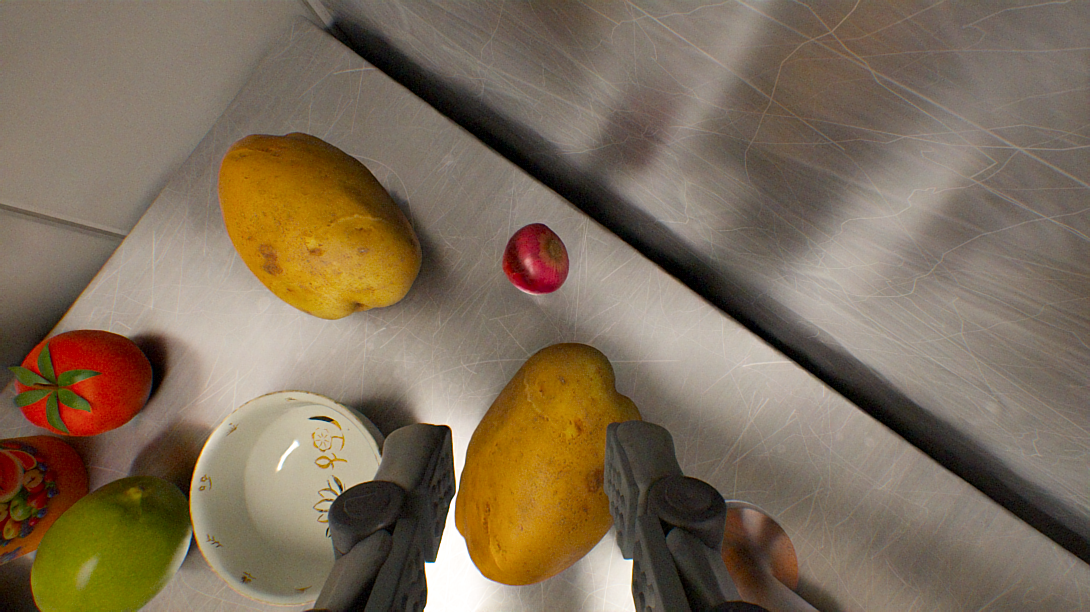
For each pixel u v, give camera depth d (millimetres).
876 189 133
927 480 271
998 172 105
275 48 323
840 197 147
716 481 279
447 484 104
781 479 276
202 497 251
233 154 246
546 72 201
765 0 104
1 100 248
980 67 89
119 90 286
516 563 218
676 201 231
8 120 255
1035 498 269
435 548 96
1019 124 93
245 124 320
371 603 69
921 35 90
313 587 244
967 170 109
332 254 236
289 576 254
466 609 283
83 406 267
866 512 272
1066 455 201
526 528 213
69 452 304
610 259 294
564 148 267
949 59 91
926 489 270
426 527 93
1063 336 138
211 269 313
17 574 304
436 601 285
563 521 214
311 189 236
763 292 261
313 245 234
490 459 224
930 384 224
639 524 83
